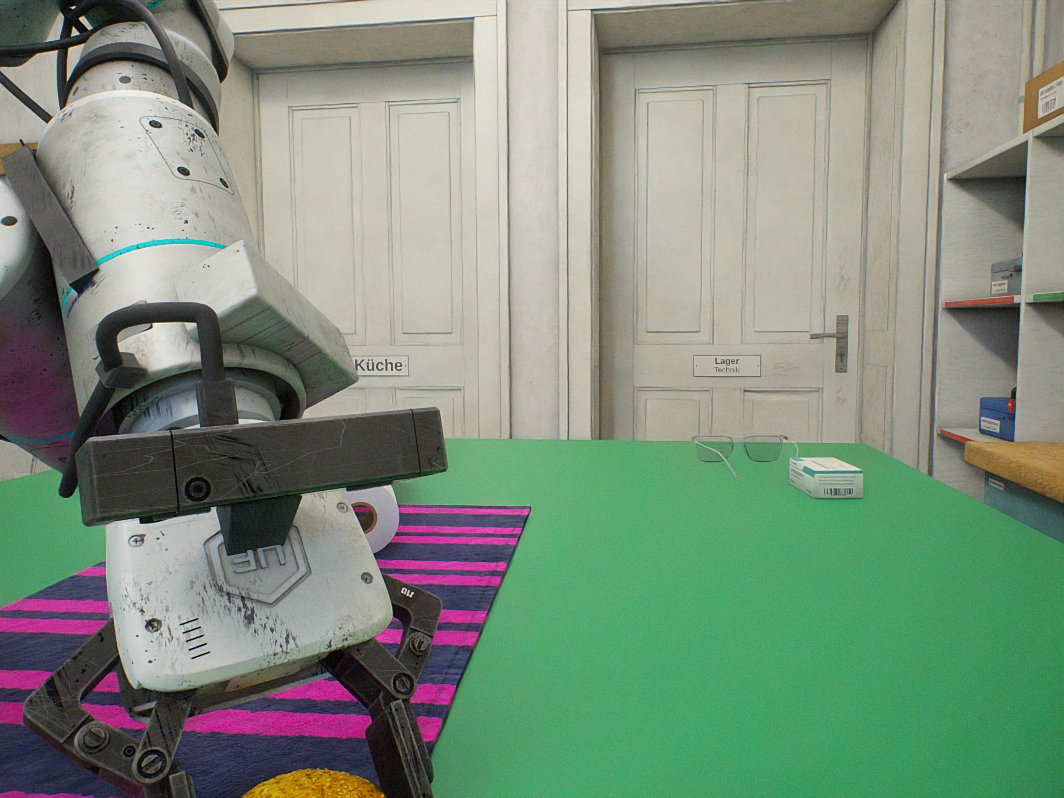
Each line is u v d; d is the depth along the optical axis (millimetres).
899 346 2486
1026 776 367
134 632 278
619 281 2963
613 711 432
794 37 2771
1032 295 1671
